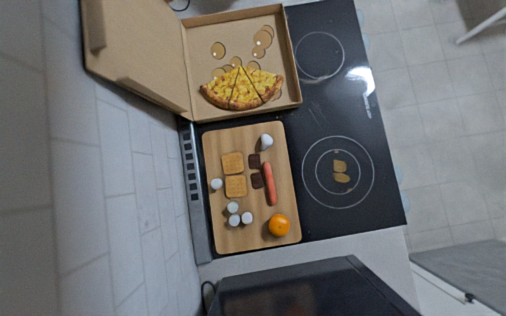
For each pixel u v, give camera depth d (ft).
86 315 0.811
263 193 2.044
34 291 0.654
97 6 1.018
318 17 2.310
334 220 2.071
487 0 5.590
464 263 3.850
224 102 2.125
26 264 0.645
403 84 5.343
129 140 1.277
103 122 1.082
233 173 2.037
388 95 5.312
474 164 5.113
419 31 5.500
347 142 2.156
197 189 2.038
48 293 0.692
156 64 1.575
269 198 1.996
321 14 2.313
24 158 0.689
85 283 0.829
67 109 0.882
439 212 4.991
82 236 0.851
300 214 2.078
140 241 1.218
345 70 2.241
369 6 5.583
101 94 1.102
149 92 1.346
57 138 0.816
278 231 1.861
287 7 2.324
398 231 2.057
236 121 2.184
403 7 5.577
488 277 3.362
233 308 1.465
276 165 2.074
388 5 5.584
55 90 0.842
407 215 4.986
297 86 2.127
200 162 2.139
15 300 0.604
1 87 0.659
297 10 2.320
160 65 1.630
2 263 0.589
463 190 5.046
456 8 5.568
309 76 2.235
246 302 1.509
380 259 2.029
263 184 2.033
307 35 2.287
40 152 0.743
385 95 5.312
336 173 2.121
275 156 2.083
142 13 1.514
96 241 0.915
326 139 2.160
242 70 2.201
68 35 0.953
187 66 2.137
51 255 0.721
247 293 1.622
